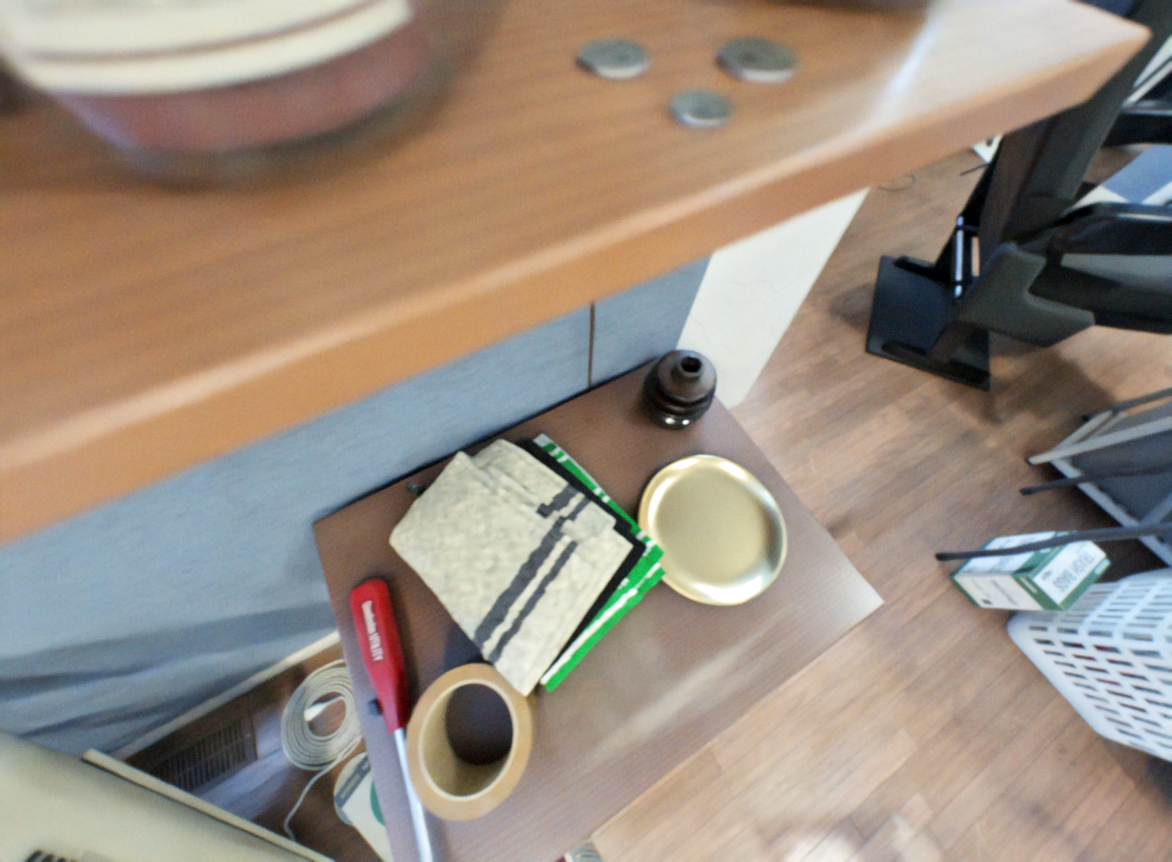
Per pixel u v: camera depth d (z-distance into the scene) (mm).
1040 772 868
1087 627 832
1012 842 815
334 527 377
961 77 99
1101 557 876
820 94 94
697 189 76
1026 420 1275
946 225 1712
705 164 80
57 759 349
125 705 594
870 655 964
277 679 919
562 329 343
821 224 674
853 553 1074
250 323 59
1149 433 946
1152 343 1431
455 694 319
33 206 70
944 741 890
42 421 51
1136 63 693
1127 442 1004
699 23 111
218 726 874
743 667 331
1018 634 965
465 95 90
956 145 110
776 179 82
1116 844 817
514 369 358
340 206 72
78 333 58
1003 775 864
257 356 57
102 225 68
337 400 71
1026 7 120
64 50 51
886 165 99
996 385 1335
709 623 346
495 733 308
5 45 51
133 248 66
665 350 499
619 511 377
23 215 69
